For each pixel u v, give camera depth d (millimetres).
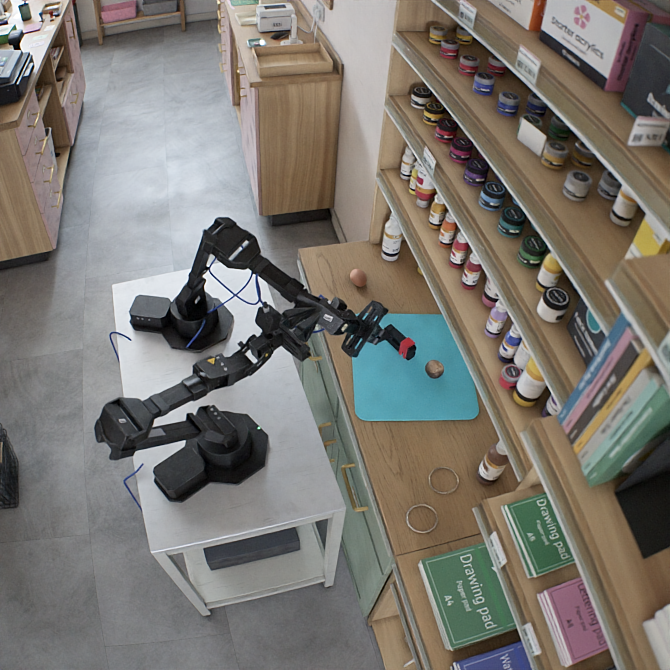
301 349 1268
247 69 2513
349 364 1549
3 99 2253
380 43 1966
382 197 1704
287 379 1600
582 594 880
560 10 781
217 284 1803
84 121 3834
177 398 1151
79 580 1903
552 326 966
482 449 1412
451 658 1085
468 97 1074
